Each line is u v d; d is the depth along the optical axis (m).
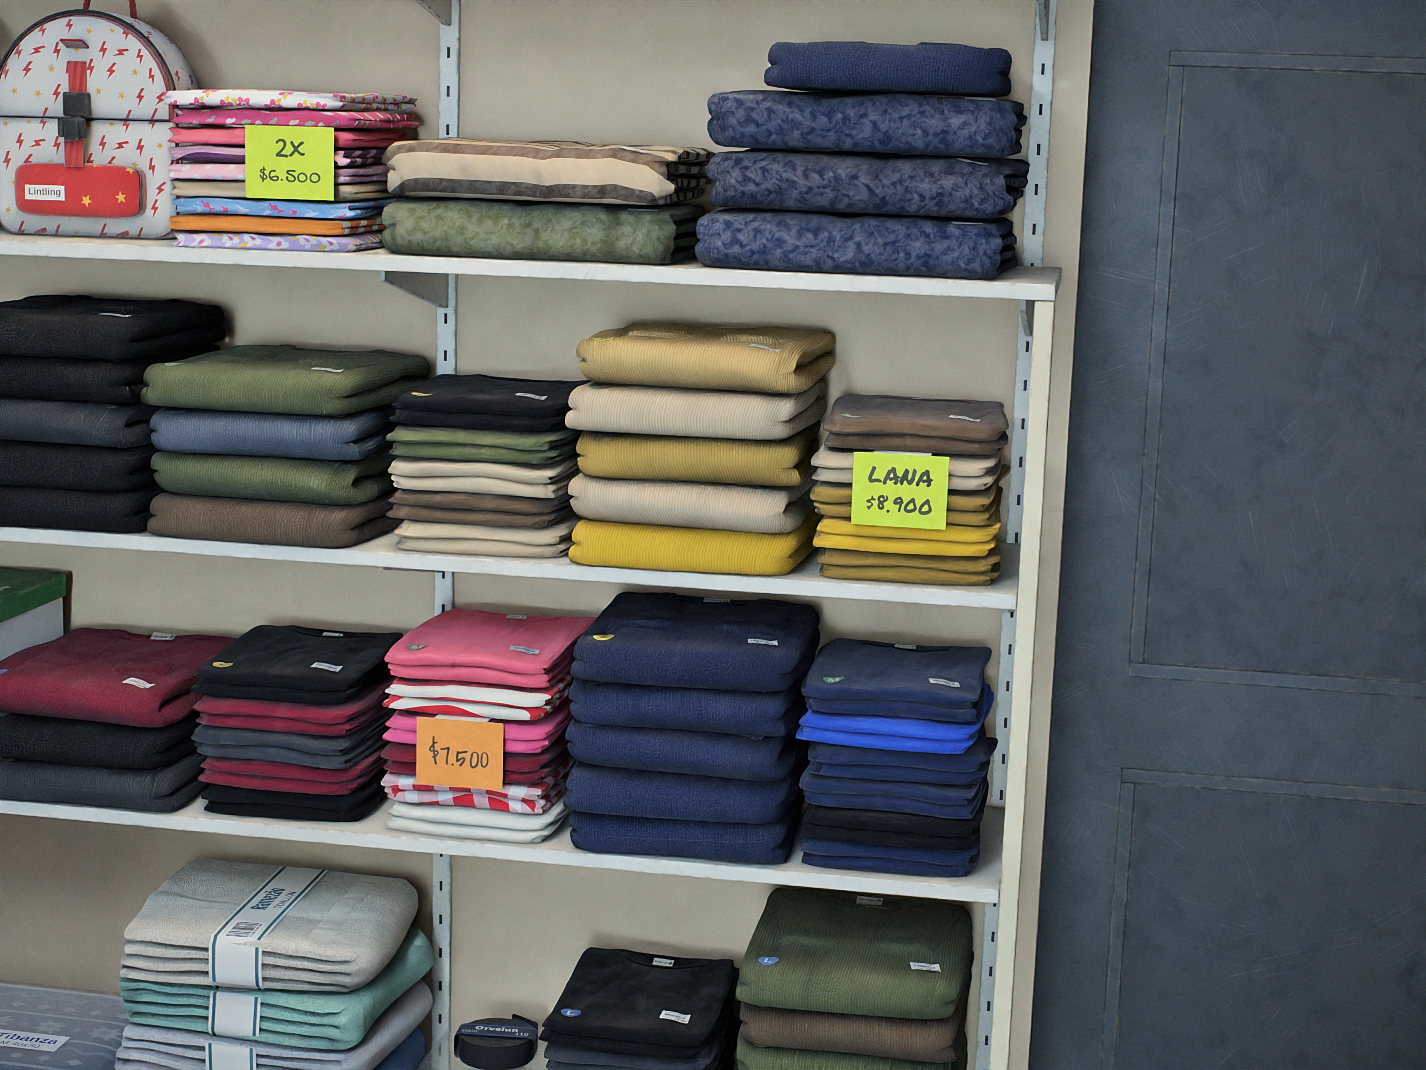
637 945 3.099
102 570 3.140
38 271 3.076
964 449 2.569
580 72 2.894
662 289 2.926
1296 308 2.907
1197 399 2.950
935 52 2.472
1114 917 3.094
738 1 2.842
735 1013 3.092
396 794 2.775
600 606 3.020
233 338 3.043
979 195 2.500
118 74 2.747
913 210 2.524
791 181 2.539
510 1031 3.025
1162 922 3.087
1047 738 2.944
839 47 2.487
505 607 3.044
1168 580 3.000
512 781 2.739
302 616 3.099
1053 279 2.591
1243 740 3.023
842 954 2.760
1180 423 2.960
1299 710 3.002
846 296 2.886
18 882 3.254
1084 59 2.780
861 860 2.683
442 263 2.622
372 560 2.704
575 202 2.683
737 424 2.582
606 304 2.943
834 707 2.651
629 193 2.571
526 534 2.685
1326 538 2.953
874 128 2.507
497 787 2.727
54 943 3.261
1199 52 2.867
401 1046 3.040
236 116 2.644
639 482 2.632
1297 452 2.940
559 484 2.690
